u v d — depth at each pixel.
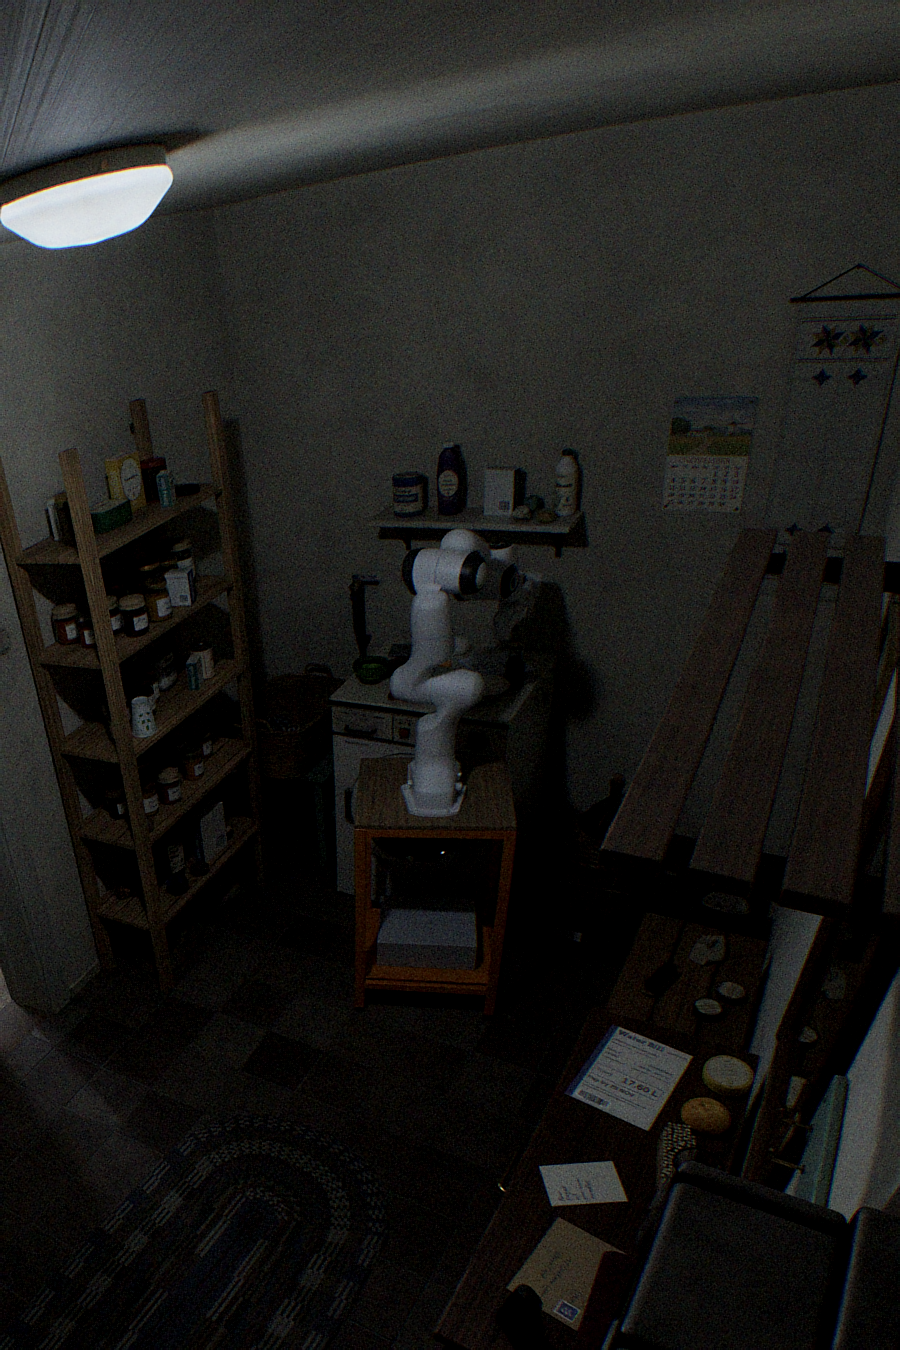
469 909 2.856
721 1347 0.347
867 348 1.881
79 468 2.207
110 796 3.001
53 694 2.775
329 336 2.787
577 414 2.448
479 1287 1.269
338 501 3.134
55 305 2.396
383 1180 2.446
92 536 2.312
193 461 3.052
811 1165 0.707
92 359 2.561
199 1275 2.359
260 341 2.947
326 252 2.622
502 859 2.423
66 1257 2.510
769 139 1.767
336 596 3.374
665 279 2.094
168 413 2.883
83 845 3.096
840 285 1.849
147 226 2.563
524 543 2.787
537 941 2.967
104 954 3.375
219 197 2.275
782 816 2.700
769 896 0.607
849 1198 0.593
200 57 0.608
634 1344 0.362
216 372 3.011
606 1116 1.432
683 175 1.926
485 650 2.984
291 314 2.820
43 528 2.617
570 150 2.049
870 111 1.613
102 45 0.520
